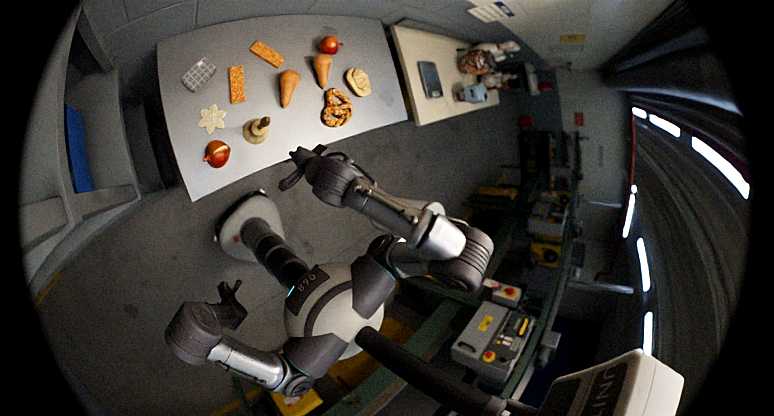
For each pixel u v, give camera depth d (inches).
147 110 22.69
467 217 133.21
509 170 185.90
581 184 184.80
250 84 21.83
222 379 44.97
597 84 130.07
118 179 11.50
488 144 147.43
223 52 18.43
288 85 23.34
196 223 43.12
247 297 53.16
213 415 39.11
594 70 125.56
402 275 18.19
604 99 131.22
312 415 49.58
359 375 63.45
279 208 58.66
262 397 53.99
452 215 120.30
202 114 18.38
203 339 8.63
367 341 15.78
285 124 25.88
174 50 13.94
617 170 146.90
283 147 26.17
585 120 156.24
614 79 84.74
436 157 104.98
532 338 43.21
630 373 3.07
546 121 188.69
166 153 32.73
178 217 39.65
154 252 34.92
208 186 20.36
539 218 78.69
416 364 12.89
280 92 24.66
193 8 11.35
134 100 16.53
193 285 42.37
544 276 102.62
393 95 37.61
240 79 20.41
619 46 40.48
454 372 70.35
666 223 54.70
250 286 53.82
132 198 12.07
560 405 5.67
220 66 18.70
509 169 185.73
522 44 62.05
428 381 11.47
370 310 17.51
